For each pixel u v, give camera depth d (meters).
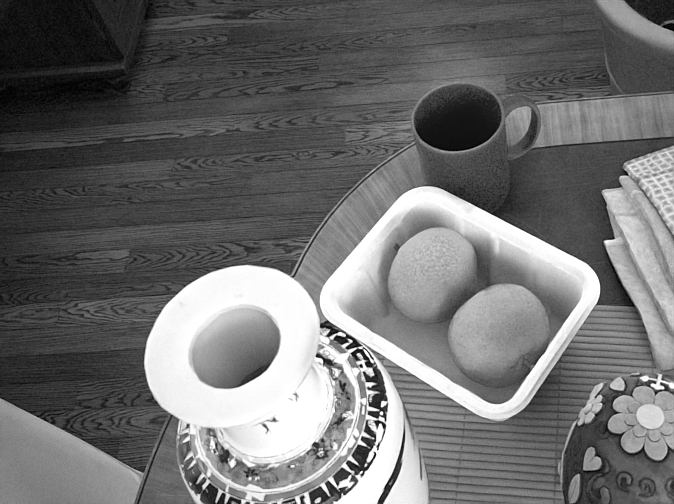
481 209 0.722
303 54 2.052
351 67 2.012
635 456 0.534
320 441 0.439
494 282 0.752
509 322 0.649
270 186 1.835
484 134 0.818
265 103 1.974
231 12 2.162
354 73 2.000
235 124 1.946
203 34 2.126
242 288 0.410
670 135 0.839
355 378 0.462
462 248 0.697
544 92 1.910
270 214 1.793
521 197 0.814
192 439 0.453
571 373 0.706
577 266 0.679
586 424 0.566
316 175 1.840
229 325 0.420
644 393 0.560
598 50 1.966
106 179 1.891
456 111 0.799
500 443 0.679
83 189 1.881
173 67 2.070
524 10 2.064
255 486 0.433
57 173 1.915
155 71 2.069
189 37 2.125
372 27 2.082
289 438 0.429
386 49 2.035
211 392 0.382
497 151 0.749
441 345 0.729
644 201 0.764
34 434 0.837
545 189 0.817
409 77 1.976
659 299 0.715
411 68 1.992
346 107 1.942
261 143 1.906
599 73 1.926
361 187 0.839
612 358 0.710
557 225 0.793
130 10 2.000
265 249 1.744
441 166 0.745
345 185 1.817
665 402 0.552
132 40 2.004
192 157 1.903
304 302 0.400
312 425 0.436
